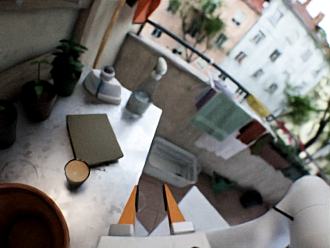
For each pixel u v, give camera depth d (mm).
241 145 1050
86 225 245
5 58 246
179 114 1350
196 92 1194
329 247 110
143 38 1042
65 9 336
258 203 1742
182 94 1226
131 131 486
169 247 81
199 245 82
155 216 1152
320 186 210
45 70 389
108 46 832
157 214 1174
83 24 422
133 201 138
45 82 318
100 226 259
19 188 139
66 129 358
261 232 239
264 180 1774
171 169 1602
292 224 196
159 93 1253
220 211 1549
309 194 209
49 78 433
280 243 222
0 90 251
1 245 125
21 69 288
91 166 337
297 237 162
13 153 240
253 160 1565
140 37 1015
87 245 220
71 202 258
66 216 235
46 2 233
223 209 1593
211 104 808
